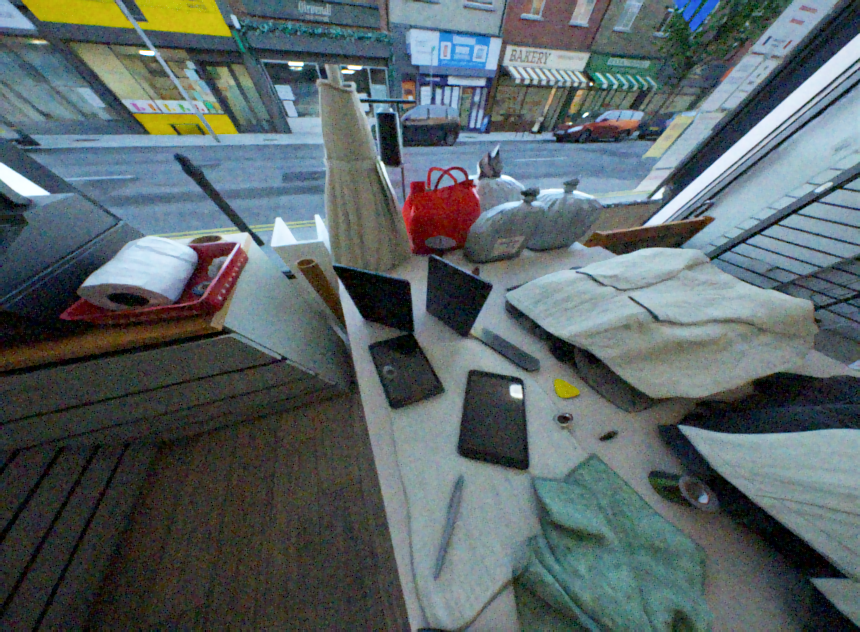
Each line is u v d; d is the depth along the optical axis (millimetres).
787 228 1572
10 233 314
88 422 556
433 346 526
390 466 351
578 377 474
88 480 756
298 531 800
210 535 789
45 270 326
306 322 852
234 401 734
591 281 482
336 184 554
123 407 540
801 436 285
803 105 1411
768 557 287
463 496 325
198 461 949
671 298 455
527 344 537
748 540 298
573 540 275
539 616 247
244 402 773
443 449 369
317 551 765
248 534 792
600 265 581
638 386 385
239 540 781
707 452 313
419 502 319
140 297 368
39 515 643
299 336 733
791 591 267
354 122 461
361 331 558
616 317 410
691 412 423
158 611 670
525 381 463
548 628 240
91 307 347
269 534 793
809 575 247
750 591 266
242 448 987
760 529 278
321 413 1105
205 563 741
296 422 1071
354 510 844
